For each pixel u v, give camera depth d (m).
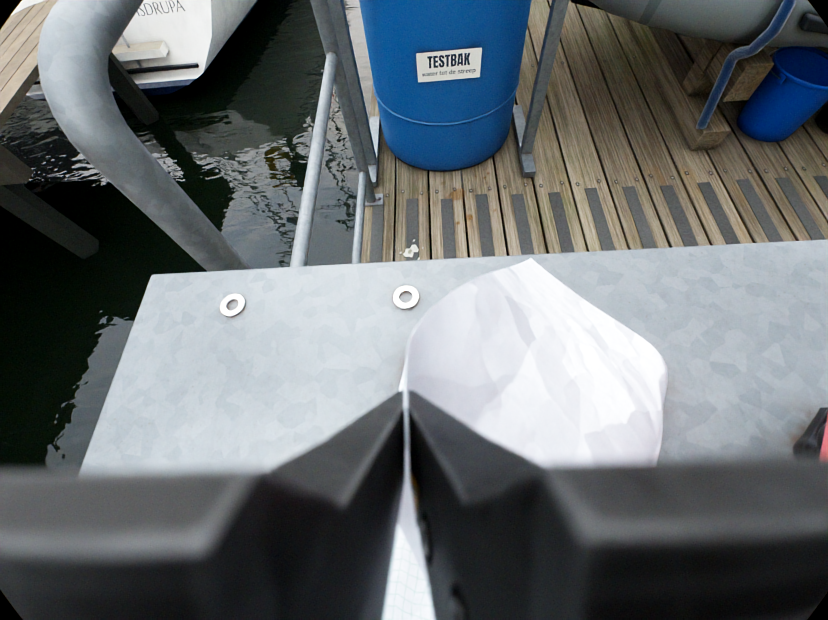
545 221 1.413
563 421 0.159
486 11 1.053
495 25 1.099
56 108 0.264
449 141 1.421
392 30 1.124
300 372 0.268
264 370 0.271
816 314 0.255
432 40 1.104
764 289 0.266
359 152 1.292
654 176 1.467
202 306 0.300
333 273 0.304
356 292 0.294
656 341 0.256
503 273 0.206
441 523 0.053
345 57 1.185
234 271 0.313
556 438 0.152
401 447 0.079
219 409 0.260
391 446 0.068
